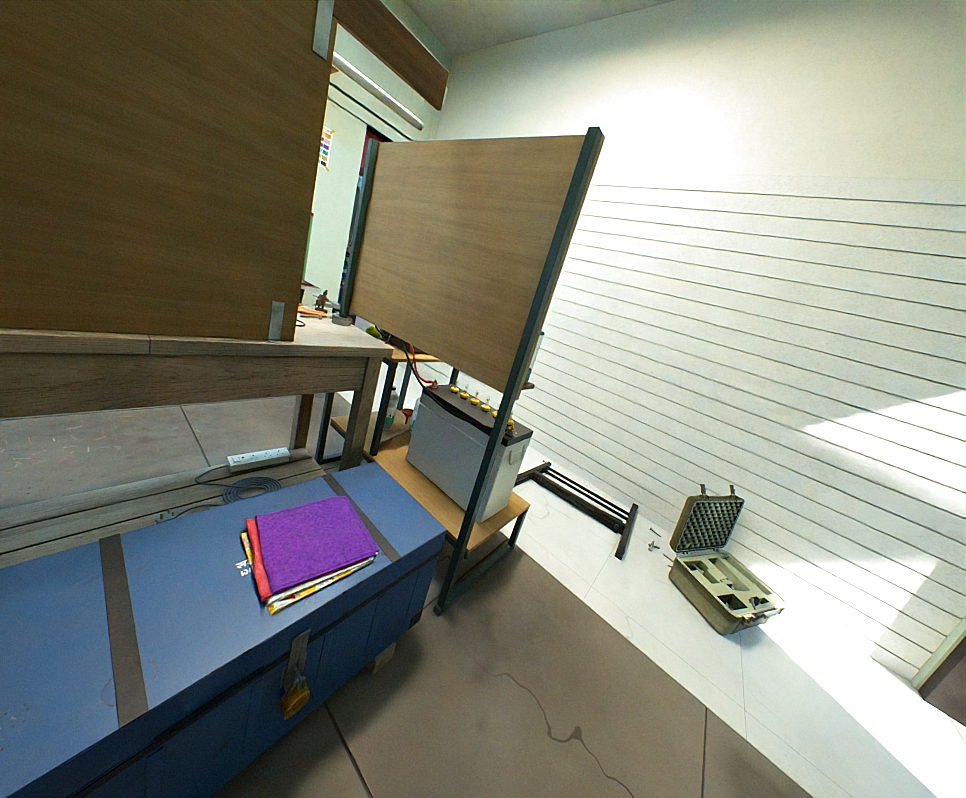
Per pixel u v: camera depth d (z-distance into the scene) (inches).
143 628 21.19
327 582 27.28
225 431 67.70
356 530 32.25
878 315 59.25
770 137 67.95
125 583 23.18
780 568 68.40
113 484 48.66
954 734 50.49
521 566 56.80
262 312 32.02
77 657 19.08
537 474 84.42
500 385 38.65
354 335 45.41
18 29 17.91
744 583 62.67
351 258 55.67
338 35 93.58
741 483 72.01
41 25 18.36
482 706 36.21
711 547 69.61
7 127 18.70
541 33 98.99
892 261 58.09
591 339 91.72
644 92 82.26
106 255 23.22
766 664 52.51
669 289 79.59
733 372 72.36
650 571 65.38
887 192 58.23
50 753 15.77
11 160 19.17
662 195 79.98
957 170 53.92
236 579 25.67
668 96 79.06
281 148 28.45
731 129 71.84
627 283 85.48
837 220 62.08
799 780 38.45
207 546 27.45
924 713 52.53
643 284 83.13
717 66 73.07
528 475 83.44
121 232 23.35
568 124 94.70
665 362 80.53
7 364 21.61
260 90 26.09
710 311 74.65
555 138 33.56
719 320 73.67
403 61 33.31
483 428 47.92
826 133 62.99
